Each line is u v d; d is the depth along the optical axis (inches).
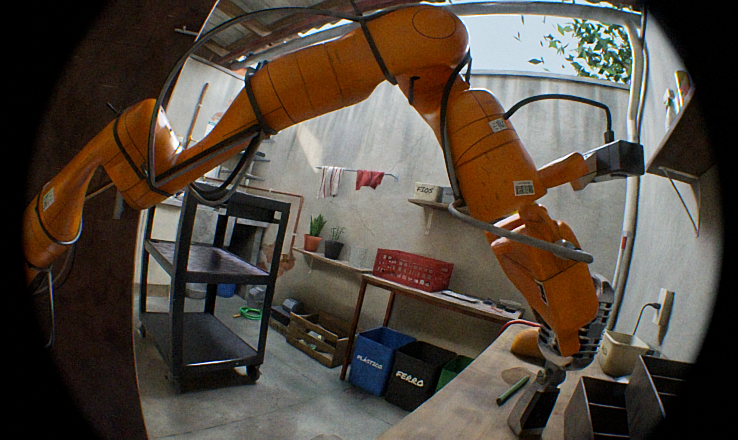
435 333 80.46
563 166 8.66
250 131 9.80
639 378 7.88
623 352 16.39
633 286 45.93
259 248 124.57
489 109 9.37
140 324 59.38
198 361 50.71
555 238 6.60
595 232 61.01
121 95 22.34
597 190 61.53
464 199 10.65
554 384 10.15
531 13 52.95
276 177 124.03
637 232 51.01
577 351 8.72
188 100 102.00
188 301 98.08
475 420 11.37
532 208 7.39
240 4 80.71
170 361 45.36
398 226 90.88
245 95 9.83
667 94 21.85
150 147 8.46
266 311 61.96
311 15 83.74
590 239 61.59
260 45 89.50
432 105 11.17
